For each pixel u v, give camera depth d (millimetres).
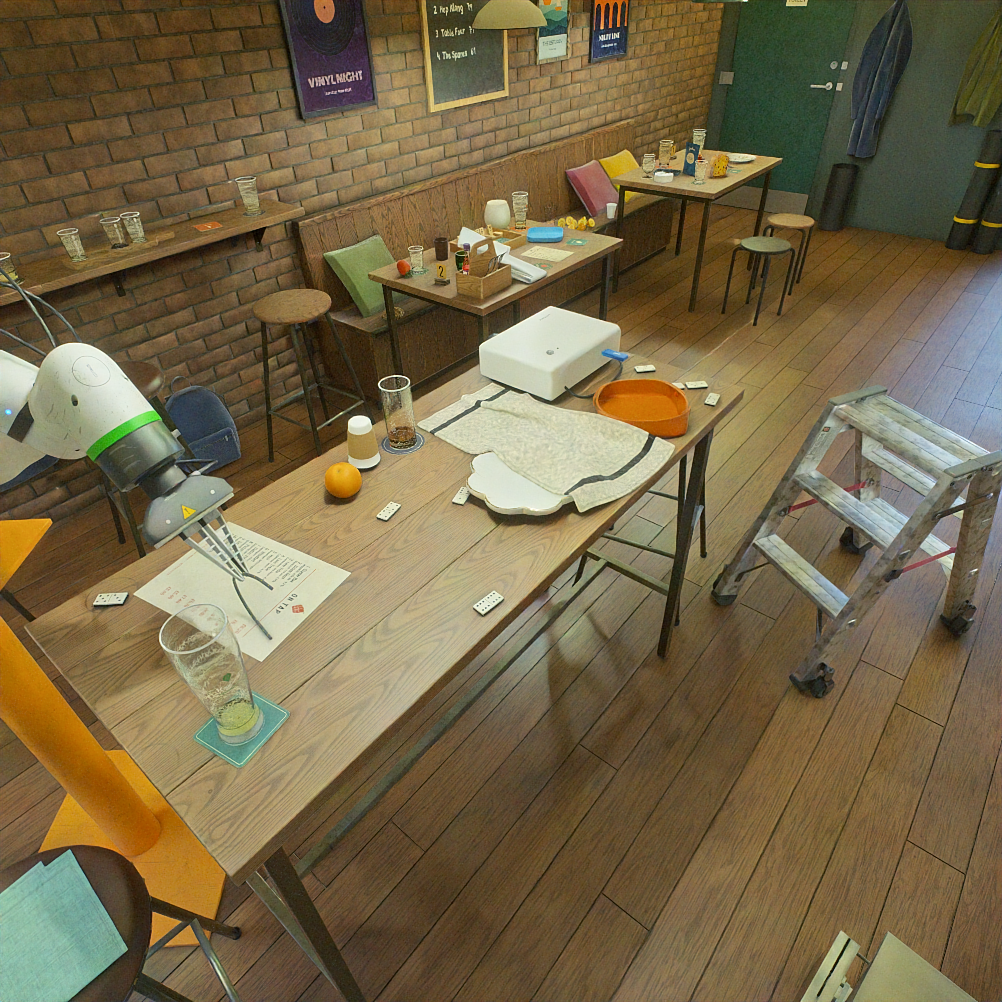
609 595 2404
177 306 2887
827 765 1869
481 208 4010
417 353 3494
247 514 1254
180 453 931
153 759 863
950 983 1075
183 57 2542
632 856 1696
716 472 2967
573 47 4196
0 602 2482
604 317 3454
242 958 1548
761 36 5330
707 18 5264
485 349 1569
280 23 2770
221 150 2778
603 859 1693
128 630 1038
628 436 1384
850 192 5344
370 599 1072
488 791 1844
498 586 1085
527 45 3886
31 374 924
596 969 1507
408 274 2900
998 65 4466
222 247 2941
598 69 4468
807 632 2241
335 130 3146
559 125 4380
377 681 946
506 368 1550
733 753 1907
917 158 5077
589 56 4334
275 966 1533
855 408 1935
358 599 1073
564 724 1999
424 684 940
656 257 5173
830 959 1337
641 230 4816
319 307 2655
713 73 5676
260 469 3102
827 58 5126
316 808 828
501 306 2700
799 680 2012
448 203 3800
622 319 4284
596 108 4613
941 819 1742
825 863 1667
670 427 1388
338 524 1222
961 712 1985
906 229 5355
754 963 1506
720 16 5411
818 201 5661
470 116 3758
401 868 1692
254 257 3076
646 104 5067
